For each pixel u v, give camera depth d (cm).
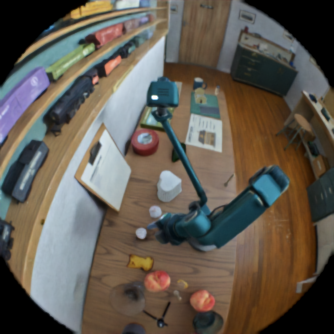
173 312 46.5
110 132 62.1
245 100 255.2
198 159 84.5
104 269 54.2
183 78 279.4
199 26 243.9
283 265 115.9
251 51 220.1
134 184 75.1
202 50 294.5
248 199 27.9
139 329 37.5
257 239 132.5
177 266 57.0
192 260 58.4
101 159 53.9
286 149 198.3
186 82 270.8
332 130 116.1
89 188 48.1
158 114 53.0
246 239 132.9
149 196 72.4
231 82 289.6
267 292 102.7
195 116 103.0
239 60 245.2
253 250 127.0
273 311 89.0
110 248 59.1
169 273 55.4
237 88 277.5
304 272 107.0
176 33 260.9
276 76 245.0
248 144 196.1
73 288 40.7
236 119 221.7
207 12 209.4
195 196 73.4
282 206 151.0
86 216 51.8
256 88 291.0
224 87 273.1
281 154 191.9
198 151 87.3
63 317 29.6
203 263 57.7
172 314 45.9
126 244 60.6
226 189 75.9
